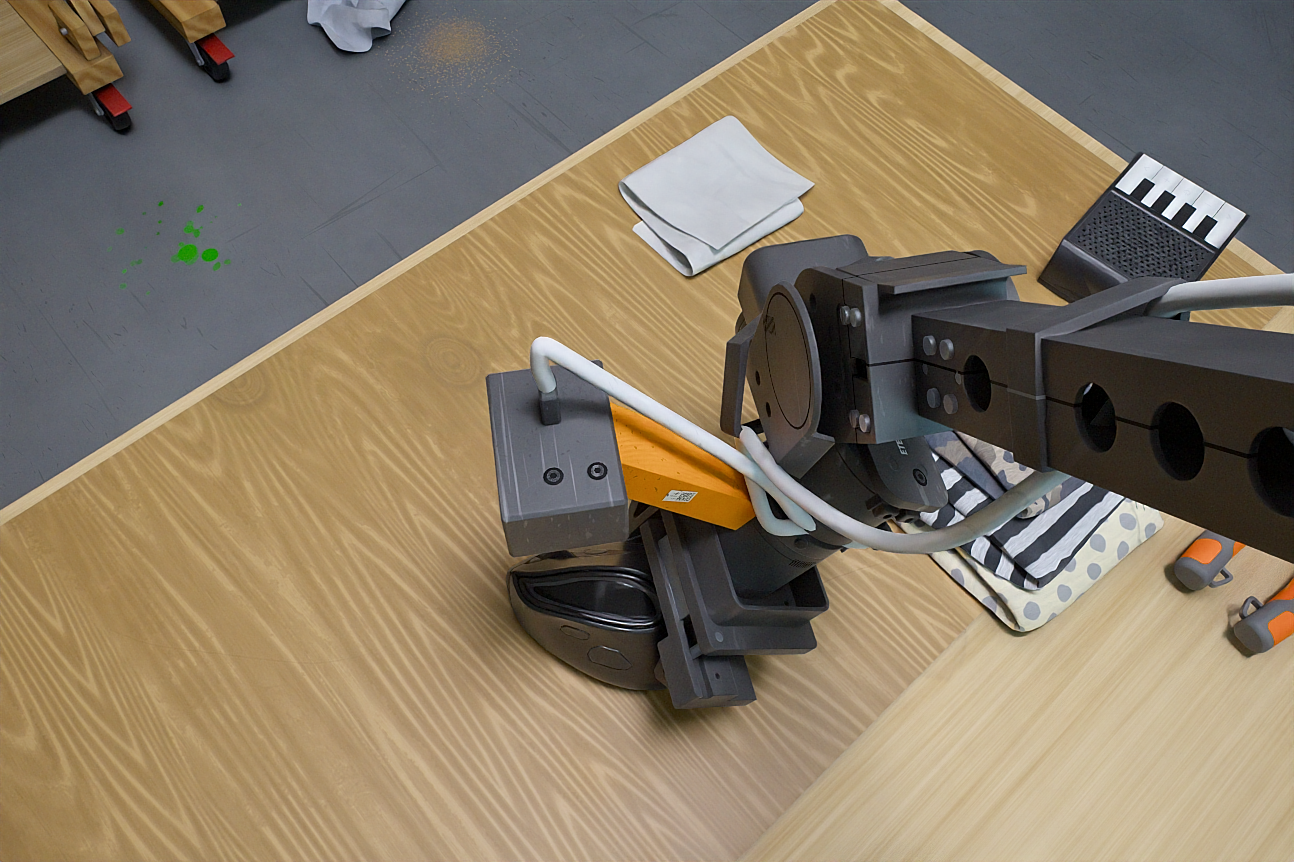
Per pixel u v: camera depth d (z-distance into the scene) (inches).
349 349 25.01
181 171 68.19
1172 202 26.38
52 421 58.90
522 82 73.60
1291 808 20.92
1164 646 22.45
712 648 17.61
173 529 22.58
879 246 27.33
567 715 21.04
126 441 23.65
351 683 21.15
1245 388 7.19
